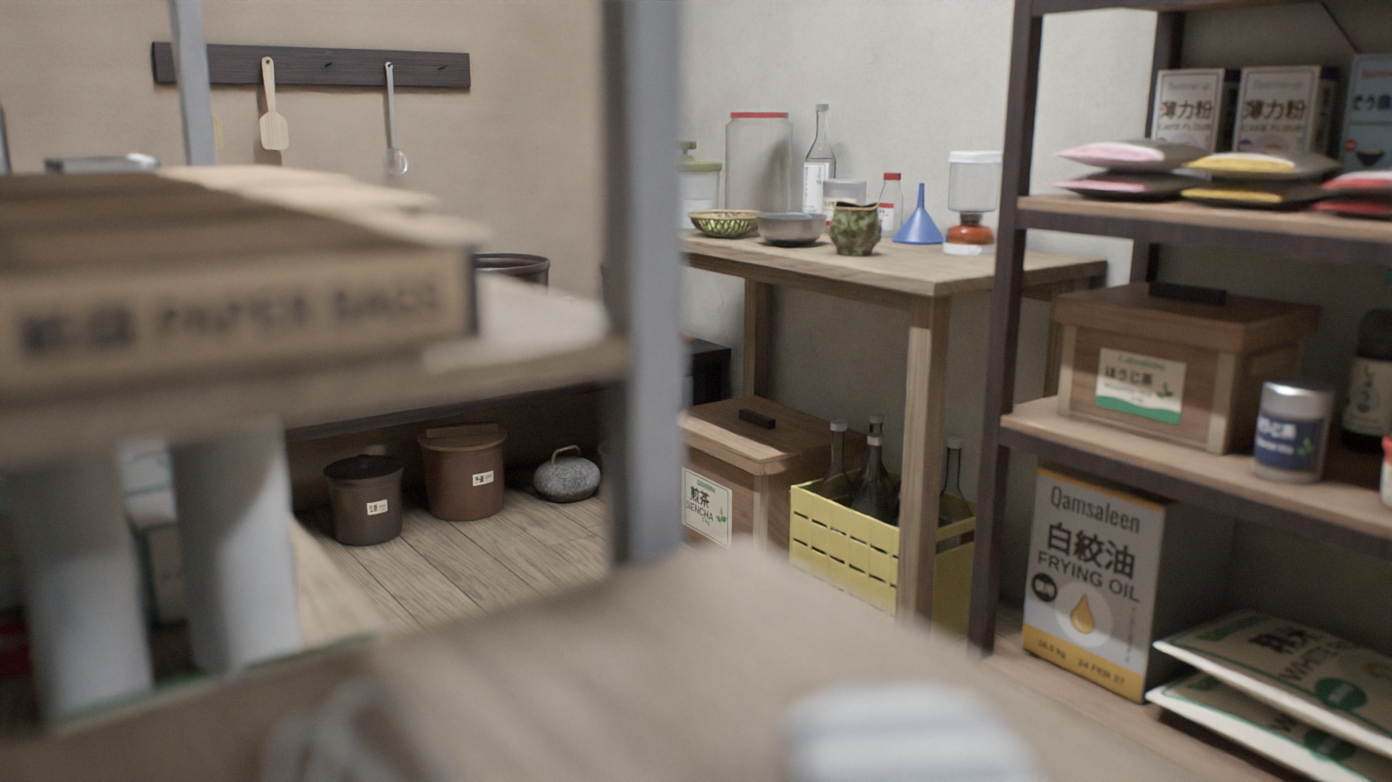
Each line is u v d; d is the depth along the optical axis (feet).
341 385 1.640
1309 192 4.835
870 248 6.762
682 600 1.769
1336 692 4.924
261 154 8.721
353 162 9.160
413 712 1.437
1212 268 6.169
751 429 8.410
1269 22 5.721
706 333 10.412
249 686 1.501
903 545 6.403
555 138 10.208
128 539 2.758
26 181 3.341
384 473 8.664
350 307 1.759
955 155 6.792
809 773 1.184
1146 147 5.236
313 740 1.322
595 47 10.255
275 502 3.075
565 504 9.671
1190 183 5.374
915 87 7.804
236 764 1.321
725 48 9.549
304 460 9.443
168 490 3.992
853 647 1.615
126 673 2.772
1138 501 5.551
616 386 1.995
